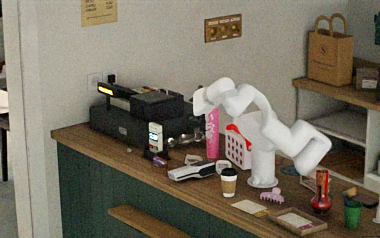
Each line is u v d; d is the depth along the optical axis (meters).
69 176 4.891
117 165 4.452
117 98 4.834
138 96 4.659
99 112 4.799
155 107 4.591
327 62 5.594
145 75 5.123
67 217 5.012
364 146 5.470
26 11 4.573
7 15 4.649
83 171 4.769
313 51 5.663
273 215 3.820
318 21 5.566
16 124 4.839
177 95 4.661
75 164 4.815
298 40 5.700
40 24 4.661
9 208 6.375
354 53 5.933
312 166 3.843
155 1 5.019
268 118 3.767
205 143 4.645
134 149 4.587
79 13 4.772
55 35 4.730
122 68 5.024
